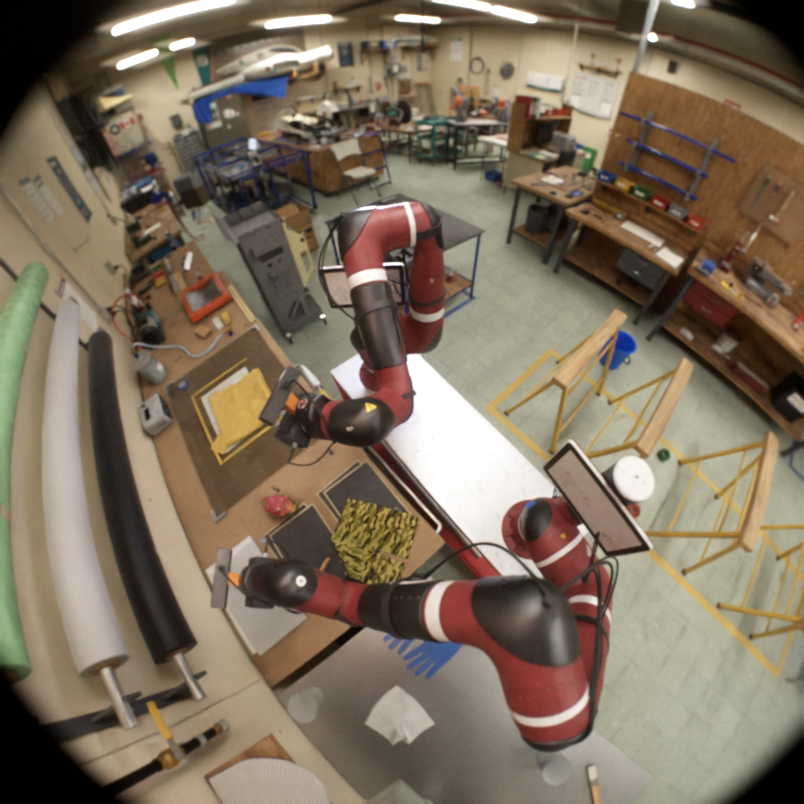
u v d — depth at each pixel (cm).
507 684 26.4
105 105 231.6
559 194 263.7
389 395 60.8
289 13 339.2
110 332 122.6
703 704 106.9
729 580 147.4
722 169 161.4
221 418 115.7
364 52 479.7
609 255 300.4
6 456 27.8
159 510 86.8
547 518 64.5
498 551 93.1
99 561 48.0
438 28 507.3
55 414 47.2
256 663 71.3
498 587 31.8
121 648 29.6
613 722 111.9
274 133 469.9
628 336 231.3
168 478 102.6
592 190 279.4
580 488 56.5
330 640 77.2
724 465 193.7
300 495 101.8
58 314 67.3
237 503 99.2
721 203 179.1
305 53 389.2
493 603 30.2
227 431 112.5
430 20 429.2
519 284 302.1
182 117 373.4
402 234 61.2
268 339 141.3
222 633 71.4
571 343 259.1
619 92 390.6
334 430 54.5
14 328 39.9
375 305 60.8
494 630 28.2
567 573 57.1
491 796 50.8
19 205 63.7
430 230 62.3
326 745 59.4
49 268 80.5
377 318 61.7
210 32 288.4
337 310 280.5
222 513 96.2
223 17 276.8
